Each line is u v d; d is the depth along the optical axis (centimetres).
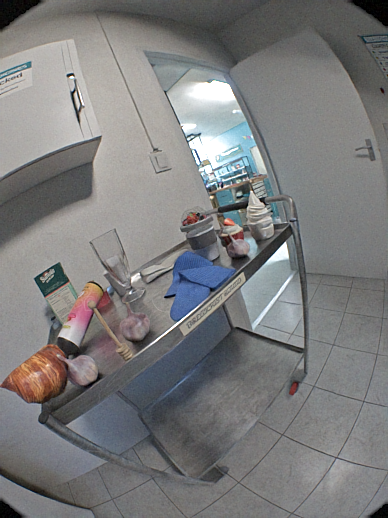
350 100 59.0
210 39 85.1
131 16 40.9
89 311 37.1
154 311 37.3
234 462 50.7
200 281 39.3
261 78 91.0
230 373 74.7
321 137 92.1
